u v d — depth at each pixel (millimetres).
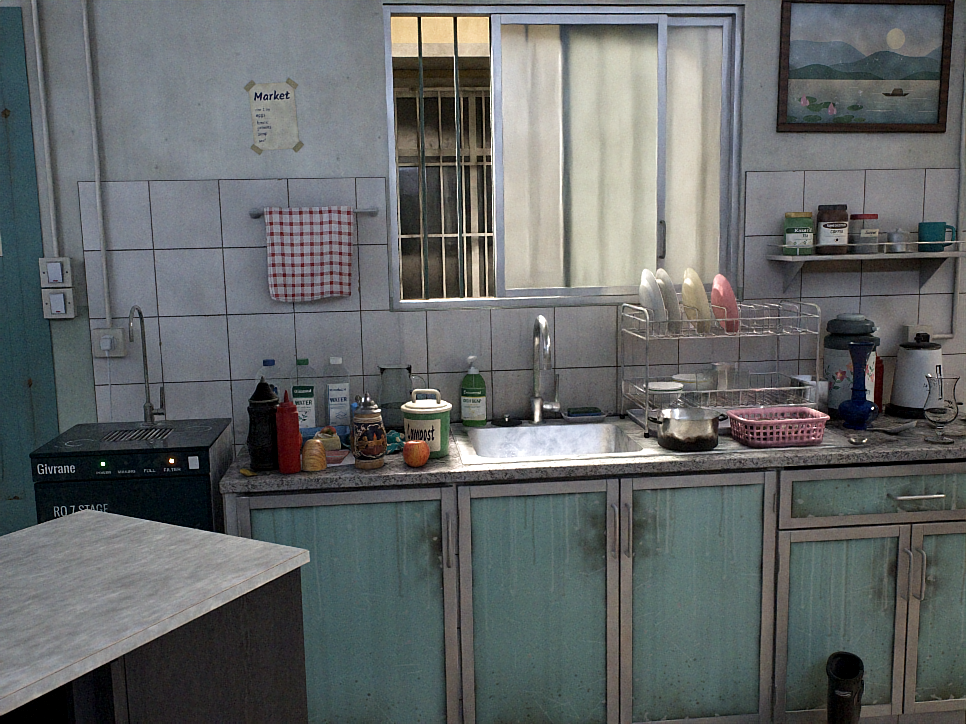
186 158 2720
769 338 2974
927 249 2864
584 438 2830
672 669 2481
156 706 1415
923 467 2468
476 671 2425
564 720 2470
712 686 2501
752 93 2865
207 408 2821
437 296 5570
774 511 2437
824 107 2886
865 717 2579
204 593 1490
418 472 2314
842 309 2985
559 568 2408
